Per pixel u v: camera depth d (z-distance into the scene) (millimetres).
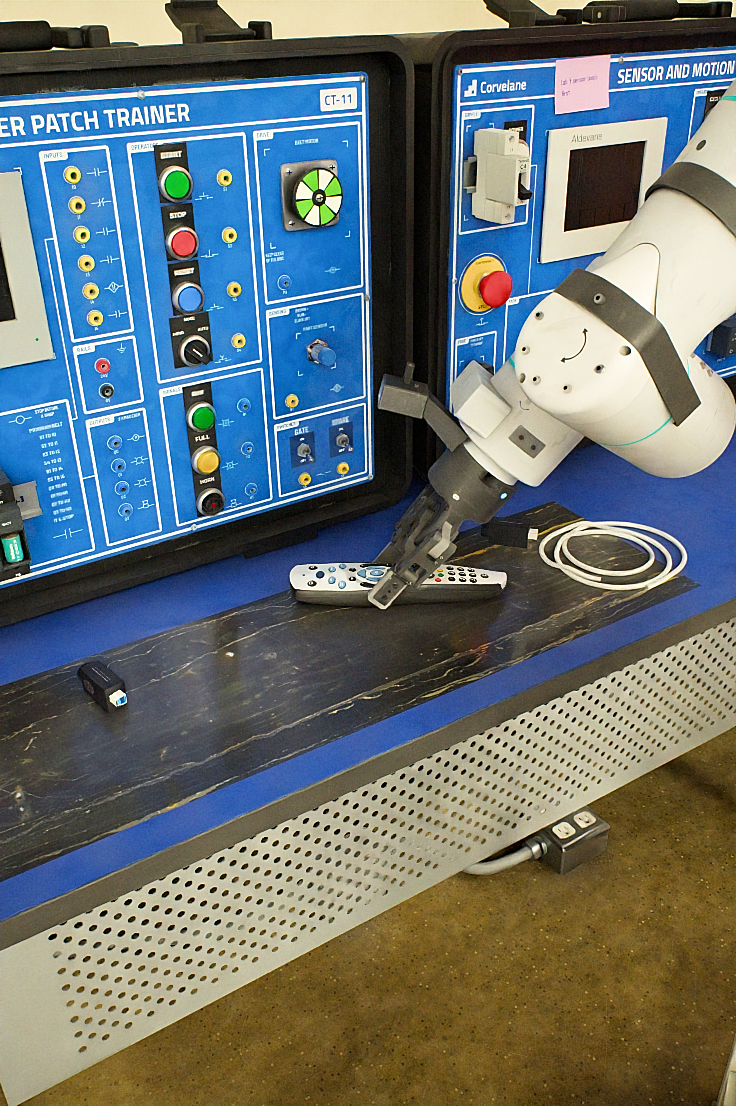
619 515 1115
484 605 958
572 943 1499
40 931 662
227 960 992
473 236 1046
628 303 662
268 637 918
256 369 973
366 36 872
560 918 1539
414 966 1469
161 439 950
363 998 1424
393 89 924
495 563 1026
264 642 911
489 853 1166
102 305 865
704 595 966
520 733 1096
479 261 1062
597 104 1056
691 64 1106
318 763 767
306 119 893
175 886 907
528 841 1622
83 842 701
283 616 948
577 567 1016
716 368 1356
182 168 844
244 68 847
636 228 685
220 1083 1318
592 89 1047
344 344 1016
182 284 890
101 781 755
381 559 985
